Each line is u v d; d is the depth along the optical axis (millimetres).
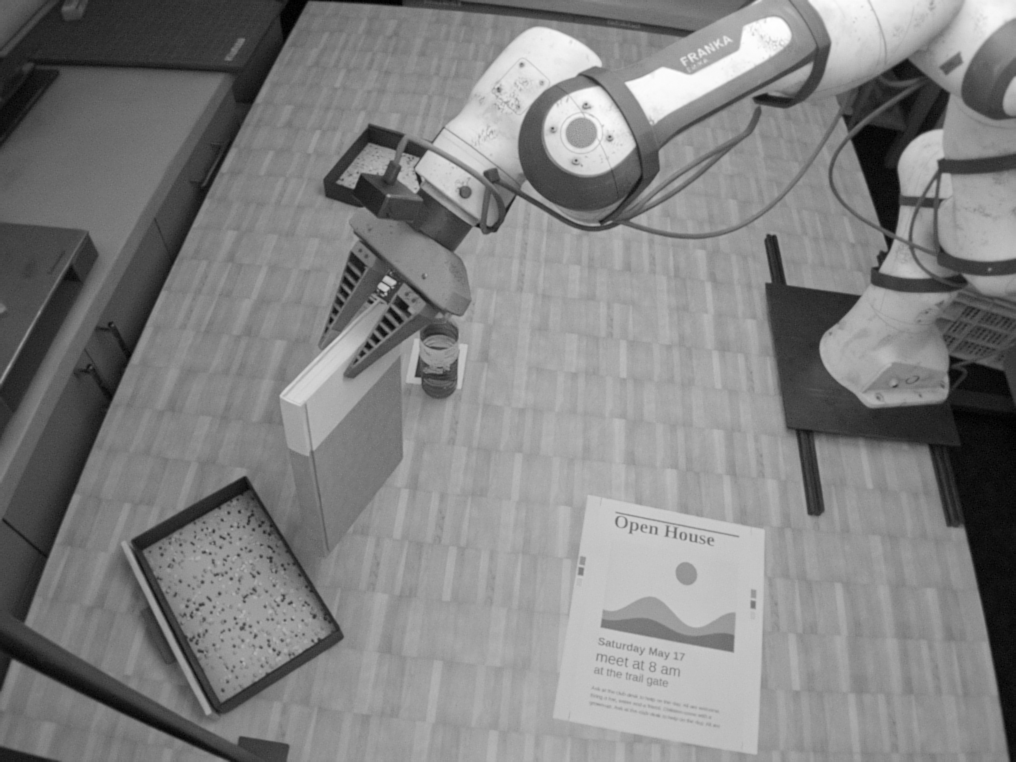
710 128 1518
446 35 1666
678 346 1178
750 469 1057
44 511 1140
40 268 1112
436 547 965
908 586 963
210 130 1585
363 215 692
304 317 1169
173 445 1026
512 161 631
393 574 941
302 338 1145
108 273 1204
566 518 999
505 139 622
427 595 928
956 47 584
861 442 1094
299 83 1530
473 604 925
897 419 1090
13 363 1012
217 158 1562
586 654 895
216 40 1584
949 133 767
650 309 1219
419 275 651
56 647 356
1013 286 809
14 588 1069
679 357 1166
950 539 1006
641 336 1185
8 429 1023
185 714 823
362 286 700
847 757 832
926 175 881
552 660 890
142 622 881
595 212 592
